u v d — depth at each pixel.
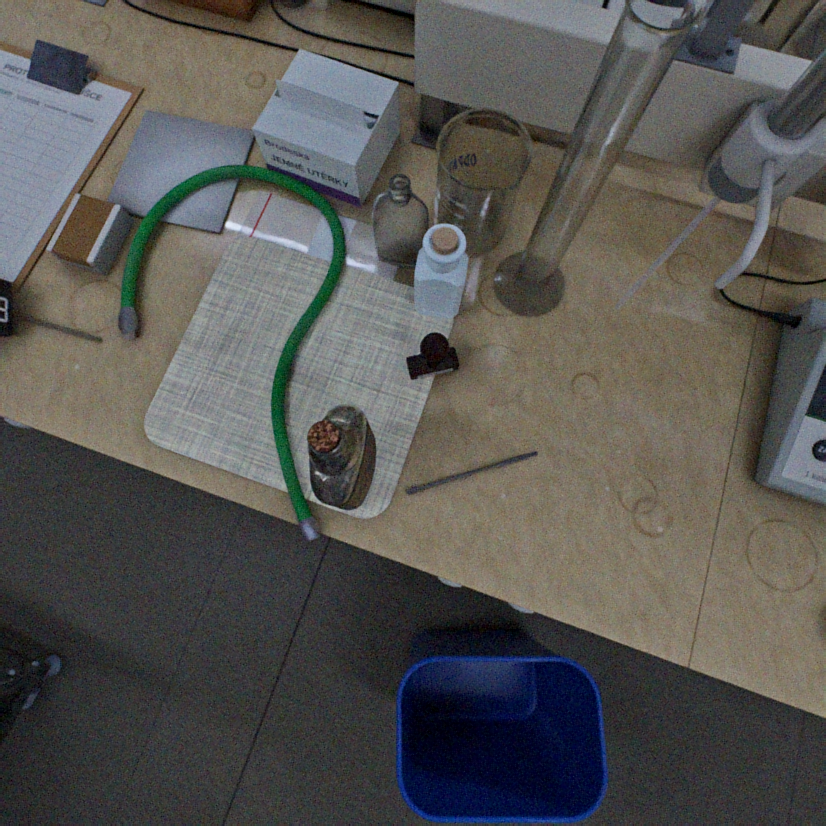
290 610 1.260
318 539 1.301
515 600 0.499
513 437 0.539
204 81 0.657
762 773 1.164
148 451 0.539
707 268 0.584
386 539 0.515
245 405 0.549
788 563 0.505
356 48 0.667
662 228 0.597
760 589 0.499
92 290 0.586
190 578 1.282
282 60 0.664
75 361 0.565
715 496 0.521
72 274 0.591
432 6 0.475
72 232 0.570
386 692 1.213
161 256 0.596
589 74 0.485
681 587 0.500
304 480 0.528
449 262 0.457
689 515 0.517
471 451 0.536
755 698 1.201
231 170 0.600
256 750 1.186
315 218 0.606
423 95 0.580
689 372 0.554
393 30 0.673
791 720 1.189
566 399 0.548
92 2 0.690
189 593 1.273
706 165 0.520
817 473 0.493
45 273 0.592
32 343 0.571
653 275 0.583
